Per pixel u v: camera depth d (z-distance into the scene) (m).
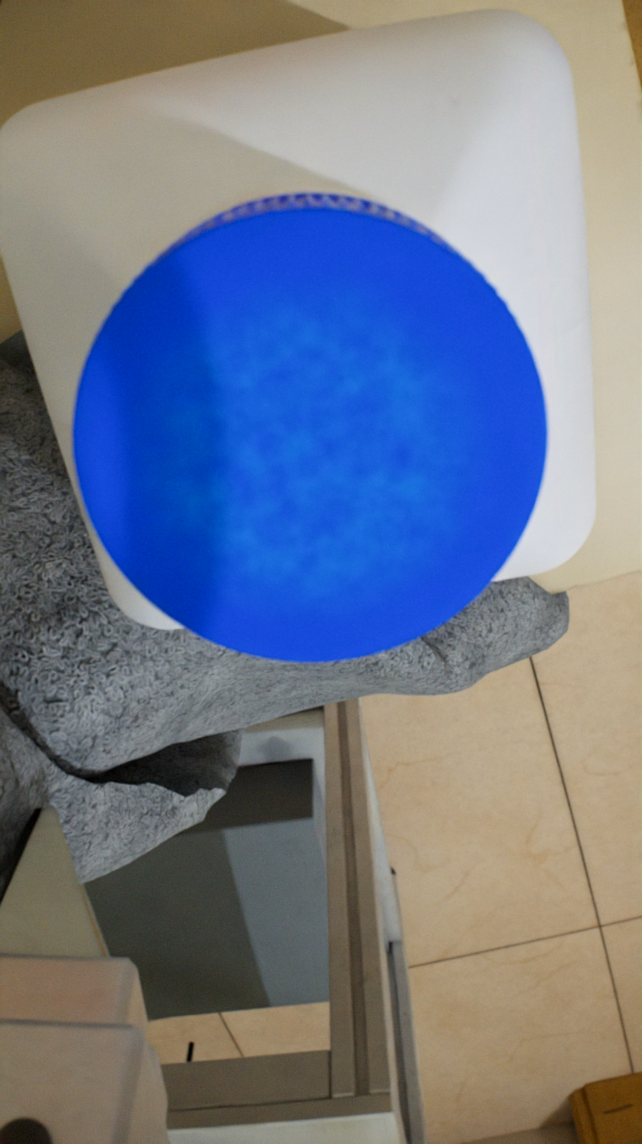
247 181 0.091
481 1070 1.448
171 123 0.095
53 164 0.095
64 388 0.106
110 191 0.093
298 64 0.096
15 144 0.099
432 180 0.088
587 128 0.190
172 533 0.080
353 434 0.075
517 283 0.095
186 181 0.092
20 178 0.097
